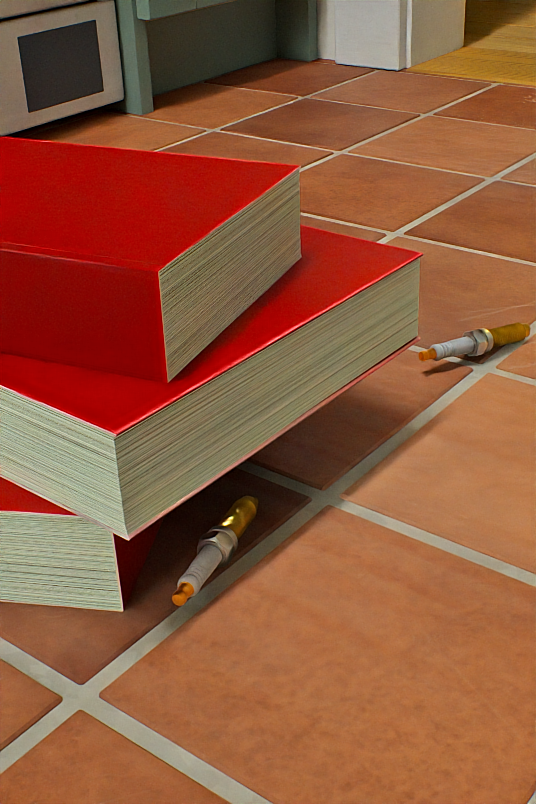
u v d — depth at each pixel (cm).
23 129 100.5
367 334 47.5
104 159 49.0
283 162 93.4
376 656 38.8
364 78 120.7
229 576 43.5
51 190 45.2
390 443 52.0
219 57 124.3
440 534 45.2
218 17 122.3
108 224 41.2
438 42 127.7
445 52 129.7
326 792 33.5
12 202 43.9
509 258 72.3
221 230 40.9
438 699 36.8
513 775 33.8
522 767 34.1
